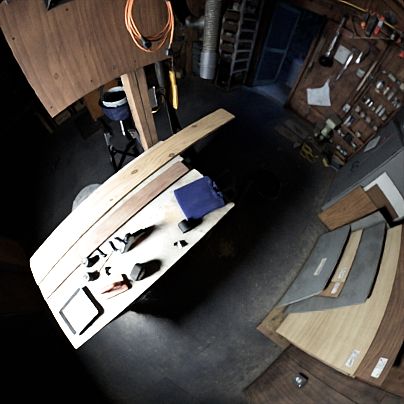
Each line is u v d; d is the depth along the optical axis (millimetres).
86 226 711
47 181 1751
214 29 357
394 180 799
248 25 1625
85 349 1031
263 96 2746
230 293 1423
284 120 2469
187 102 2454
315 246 1599
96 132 2124
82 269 644
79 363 933
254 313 1349
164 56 521
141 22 320
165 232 751
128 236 622
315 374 635
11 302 676
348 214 1397
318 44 1292
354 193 1224
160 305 1340
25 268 1140
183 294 1398
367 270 743
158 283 1420
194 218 762
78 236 687
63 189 1719
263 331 1267
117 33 307
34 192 1668
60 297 567
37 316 974
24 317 771
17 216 1493
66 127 2200
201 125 1009
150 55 476
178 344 1197
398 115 887
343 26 745
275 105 2648
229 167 1960
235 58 2046
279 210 1781
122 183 814
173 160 907
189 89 2647
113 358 1049
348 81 1393
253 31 1616
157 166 864
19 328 727
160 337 1212
